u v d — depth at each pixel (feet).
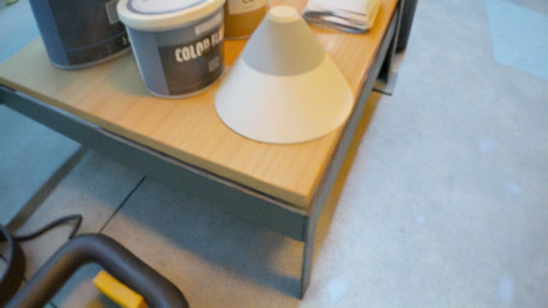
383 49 1.617
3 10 3.658
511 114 2.064
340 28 1.529
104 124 1.161
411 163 1.772
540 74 2.424
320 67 1.052
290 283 1.343
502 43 2.744
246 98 1.050
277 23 0.990
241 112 1.061
